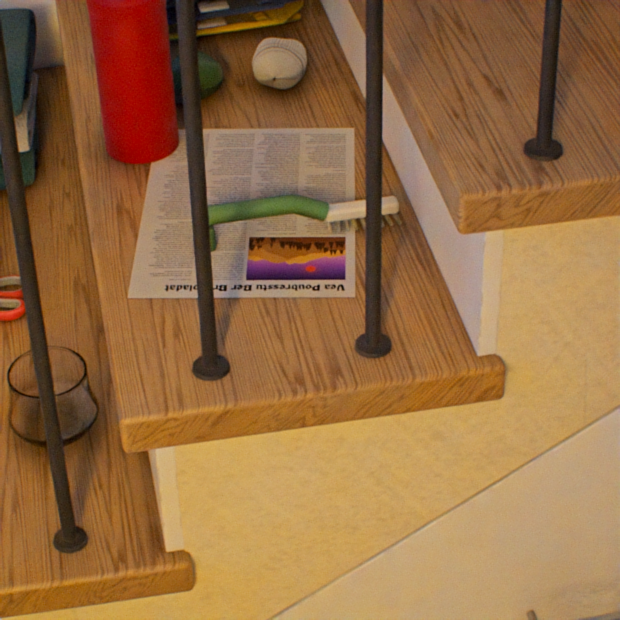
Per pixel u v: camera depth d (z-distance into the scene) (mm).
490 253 1359
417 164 1560
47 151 2058
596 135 1362
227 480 1465
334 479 1488
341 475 1487
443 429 1474
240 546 1520
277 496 1489
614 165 1326
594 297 1409
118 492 1573
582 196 1315
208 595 1555
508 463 1517
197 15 1870
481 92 1421
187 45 1217
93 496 1570
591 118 1384
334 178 1653
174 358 1438
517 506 1556
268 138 1716
